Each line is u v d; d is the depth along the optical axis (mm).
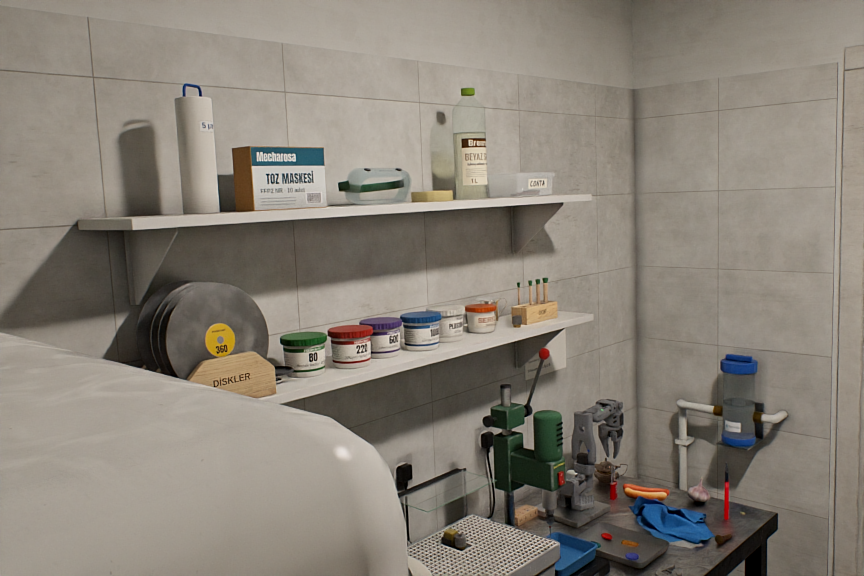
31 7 1277
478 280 2124
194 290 1349
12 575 151
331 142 1733
